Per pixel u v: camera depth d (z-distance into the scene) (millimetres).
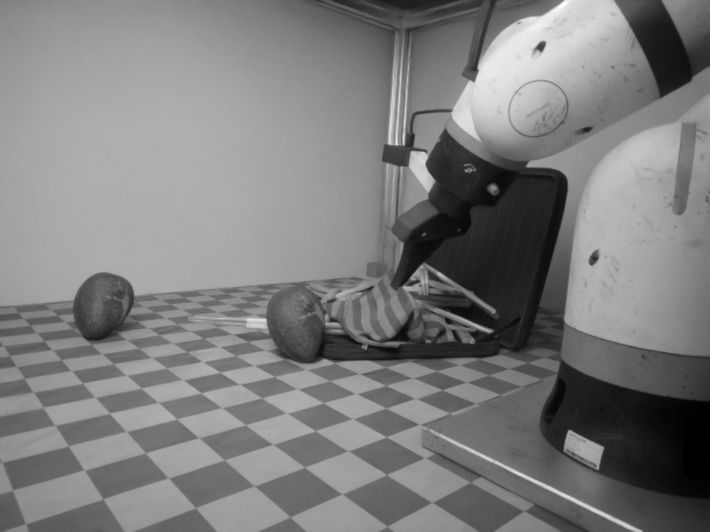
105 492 352
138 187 942
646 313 359
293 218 1173
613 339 375
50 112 836
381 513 346
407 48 1284
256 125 1079
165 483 367
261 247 1129
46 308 836
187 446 420
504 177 575
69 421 452
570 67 382
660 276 352
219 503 347
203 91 995
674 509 338
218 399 516
